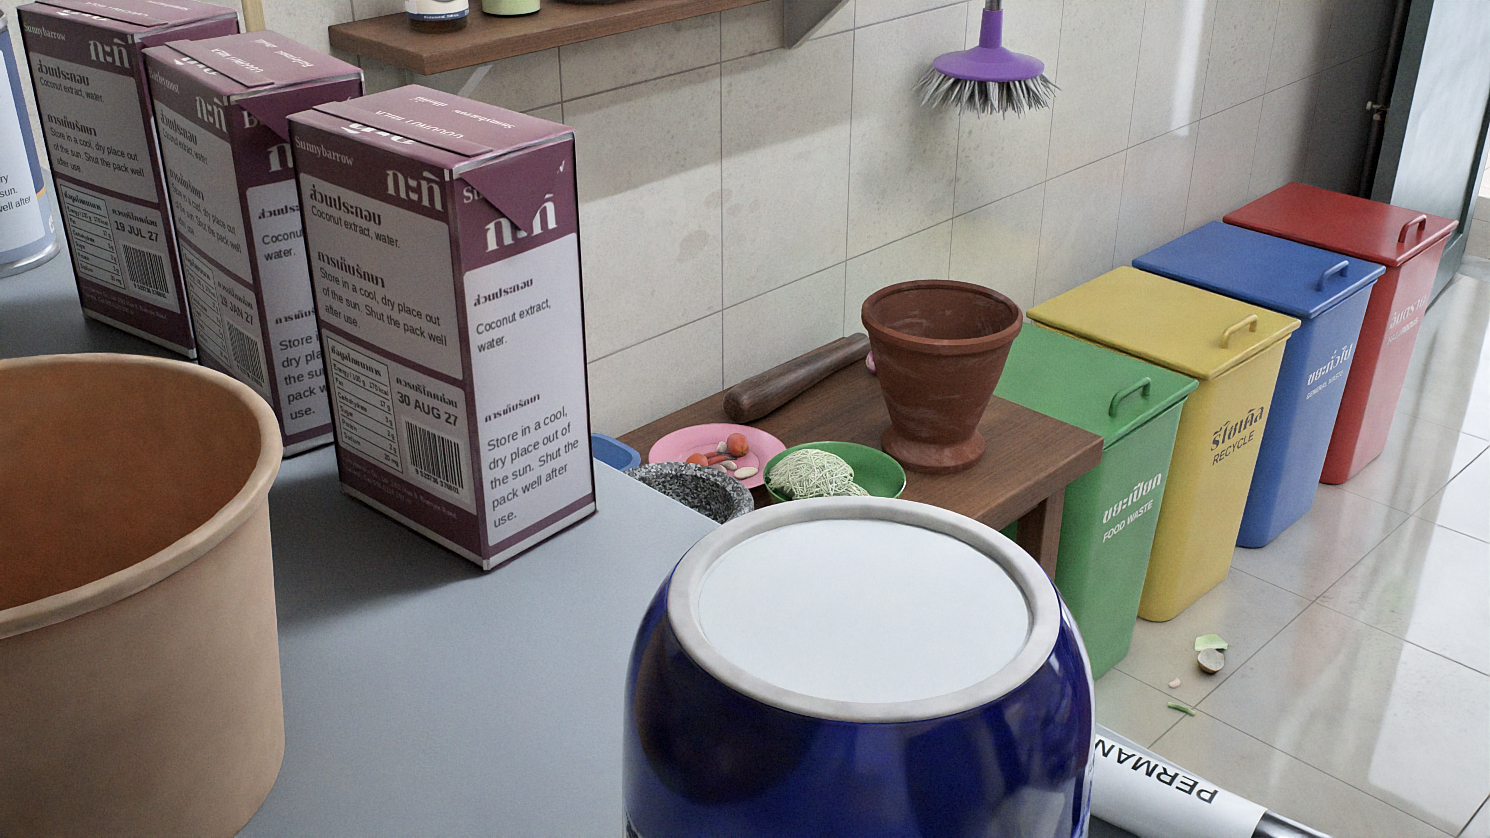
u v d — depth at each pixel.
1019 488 1.756
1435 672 2.354
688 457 1.762
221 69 0.391
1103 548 2.154
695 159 1.841
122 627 0.247
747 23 1.826
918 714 0.195
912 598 0.222
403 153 0.330
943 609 0.219
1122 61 2.491
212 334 0.438
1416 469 2.931
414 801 0.299
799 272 2.062
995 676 0.202
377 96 0.370
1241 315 2.391
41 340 0.495
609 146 1.731
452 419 0.356
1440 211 3.482
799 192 2.004
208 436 0.311
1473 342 3.463
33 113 1.254
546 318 0.358
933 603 0.221
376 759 0.310
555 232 0.352
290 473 0.416
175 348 0.484
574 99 1.670
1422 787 2.118
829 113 1.994
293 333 0.409
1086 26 2.376
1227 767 2.155
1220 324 2.359
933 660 0.208
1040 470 1.793
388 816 0.295
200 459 0.316
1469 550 2.670
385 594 0.363
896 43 2.046
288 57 0.404
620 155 1.749
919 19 2.065
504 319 0.348
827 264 2.101
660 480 1.556
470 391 0.348
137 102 0.442
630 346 1.869
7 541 0.323
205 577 0.259
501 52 1.383
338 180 0.351
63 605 0.234
